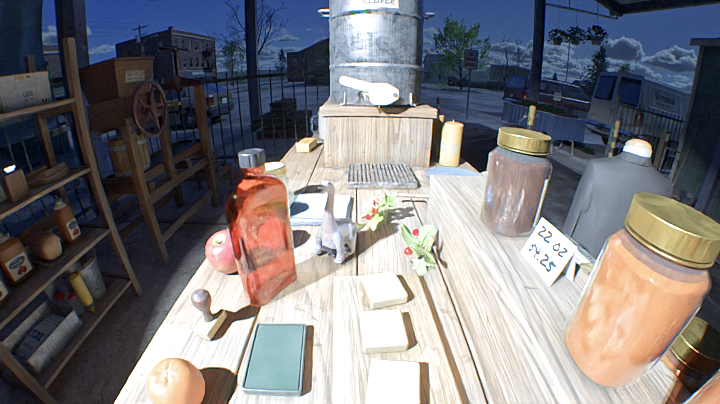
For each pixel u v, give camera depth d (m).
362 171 0.919
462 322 0.360
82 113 1.025
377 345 0.296
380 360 0.276
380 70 0.832
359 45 0.810
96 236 1.189
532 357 0.195
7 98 0.666
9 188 0.694
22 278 0.786
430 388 0.257
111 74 1.269
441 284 0.433
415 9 0.786
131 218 2.437
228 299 0.398
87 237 1.174
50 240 0.925
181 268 1.785
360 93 0.874
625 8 4.987
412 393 0.238
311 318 0.372
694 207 2.329
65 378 0.874
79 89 0.980
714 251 0.089
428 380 0.266
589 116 5.914
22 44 1.287
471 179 0.545
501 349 0.254
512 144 0.307
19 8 1.147
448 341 0.331
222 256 0.418
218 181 3.340
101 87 1.308
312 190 0.780
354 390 0.259
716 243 0.087
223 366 0.292
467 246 0.371
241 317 0.367
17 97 0.711
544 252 0.276
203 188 3.138
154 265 1.790
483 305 0.309
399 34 0.793
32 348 0.778
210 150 2.483
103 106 1.376
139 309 1.393
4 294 0.663
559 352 0.182
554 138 4.584
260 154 0.329
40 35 1.418
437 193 0.514
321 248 0.502
